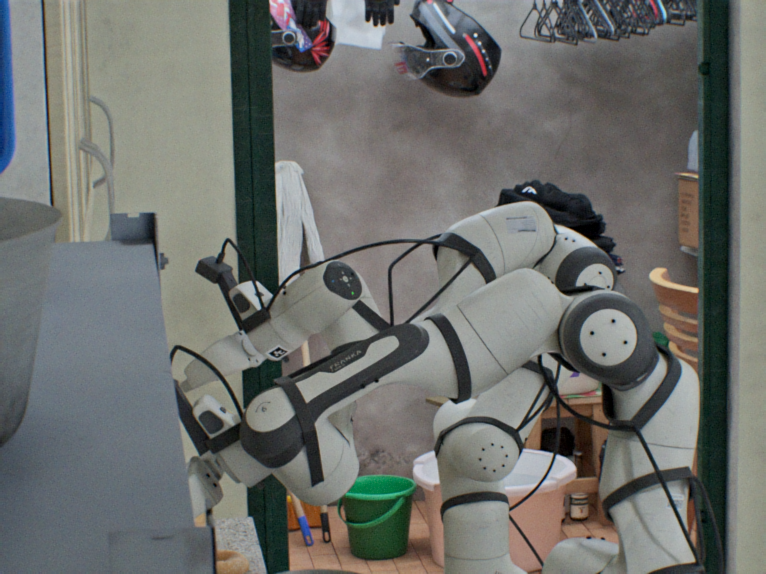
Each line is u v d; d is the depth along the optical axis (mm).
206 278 3009
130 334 1095
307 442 2328
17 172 1660
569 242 3118
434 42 6161
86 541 699
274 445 2320
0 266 761
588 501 6484
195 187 3306
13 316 782
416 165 6372
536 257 3098
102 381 972
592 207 6484
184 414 2474
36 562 675
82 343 1072
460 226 3065
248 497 3485
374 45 6032
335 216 6365
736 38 3414
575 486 6203
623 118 6444
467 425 3129
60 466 806
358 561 5924
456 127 6368
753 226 3463
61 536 706
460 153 6385
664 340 6403
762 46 3406
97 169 3276
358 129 6322
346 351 2369
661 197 6512
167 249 3318
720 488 3615
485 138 6387
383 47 6286
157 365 1008
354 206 6368
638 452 2360
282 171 6211
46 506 746
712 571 3643
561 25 6289
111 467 803
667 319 5046
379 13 5878
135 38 3246
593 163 6457
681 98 6461
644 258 6543
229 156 3305
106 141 3270
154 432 862
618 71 6413
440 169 6385
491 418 3114
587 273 3069
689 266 6570
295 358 6431
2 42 1305
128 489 769
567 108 6411
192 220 3315
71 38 1945
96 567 668
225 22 3262
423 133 6356
